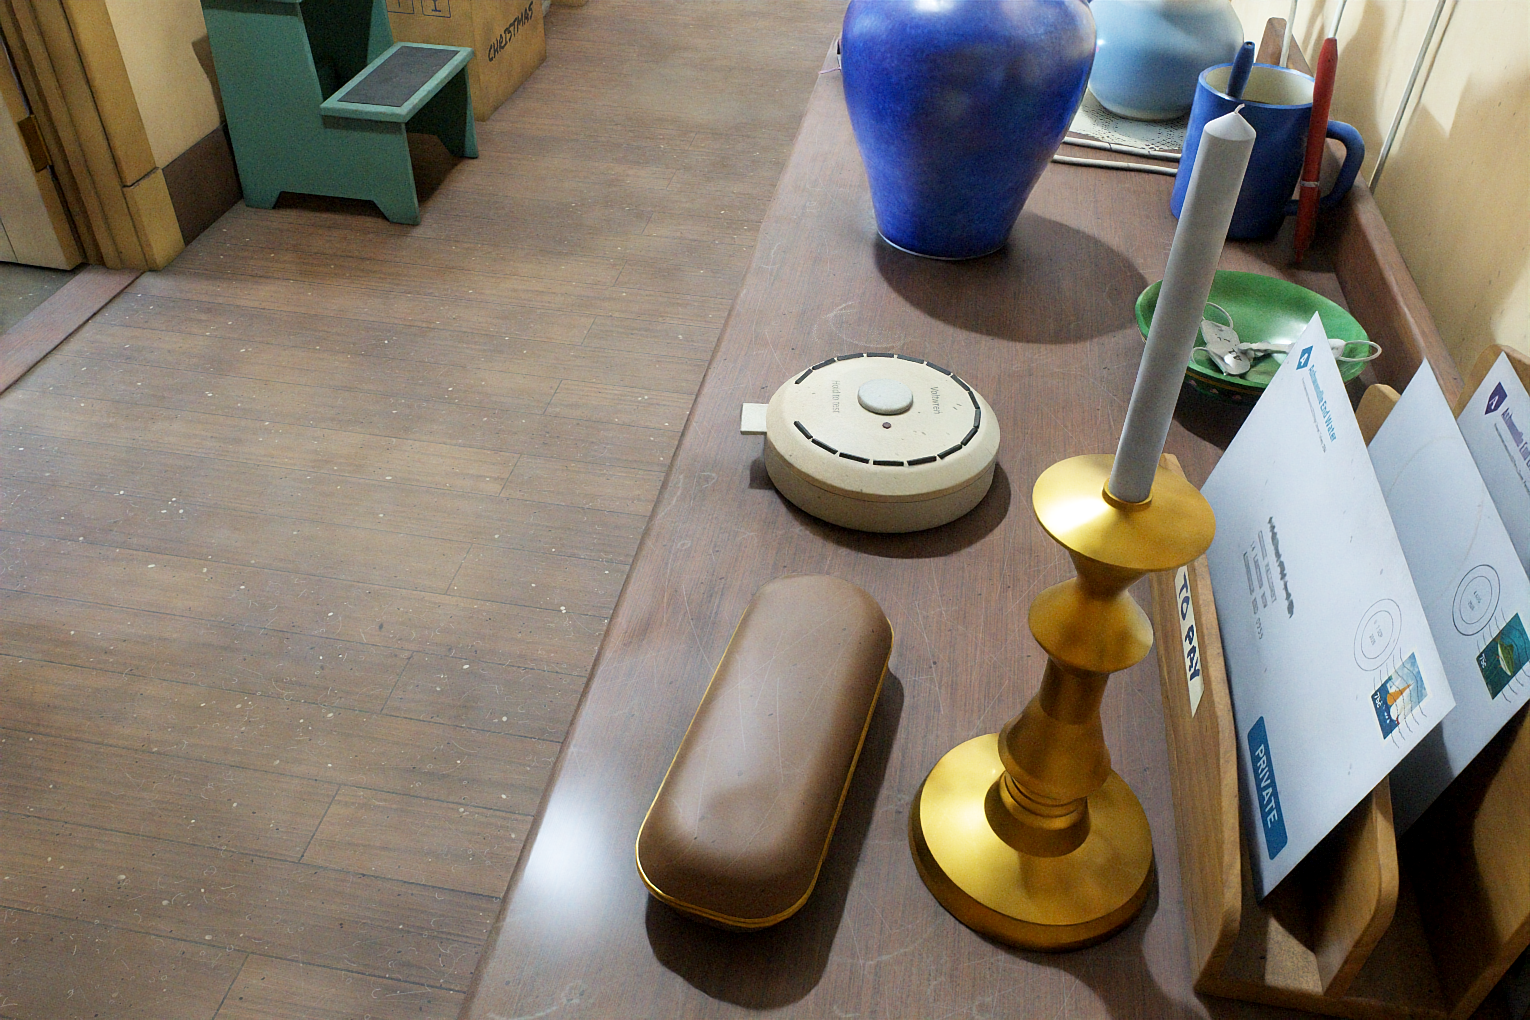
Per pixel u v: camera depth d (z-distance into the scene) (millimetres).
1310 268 784
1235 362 665
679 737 474
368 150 2385
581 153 2766
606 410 1989
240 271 2313
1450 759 386
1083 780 394
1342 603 413
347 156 2401
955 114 685
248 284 2276
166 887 1293
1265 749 434
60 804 1371
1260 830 421
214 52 2310
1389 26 868
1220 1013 392
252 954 1236
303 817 1365
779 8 3594
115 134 2139
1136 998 395
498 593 1651
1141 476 325
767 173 2707
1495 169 670
